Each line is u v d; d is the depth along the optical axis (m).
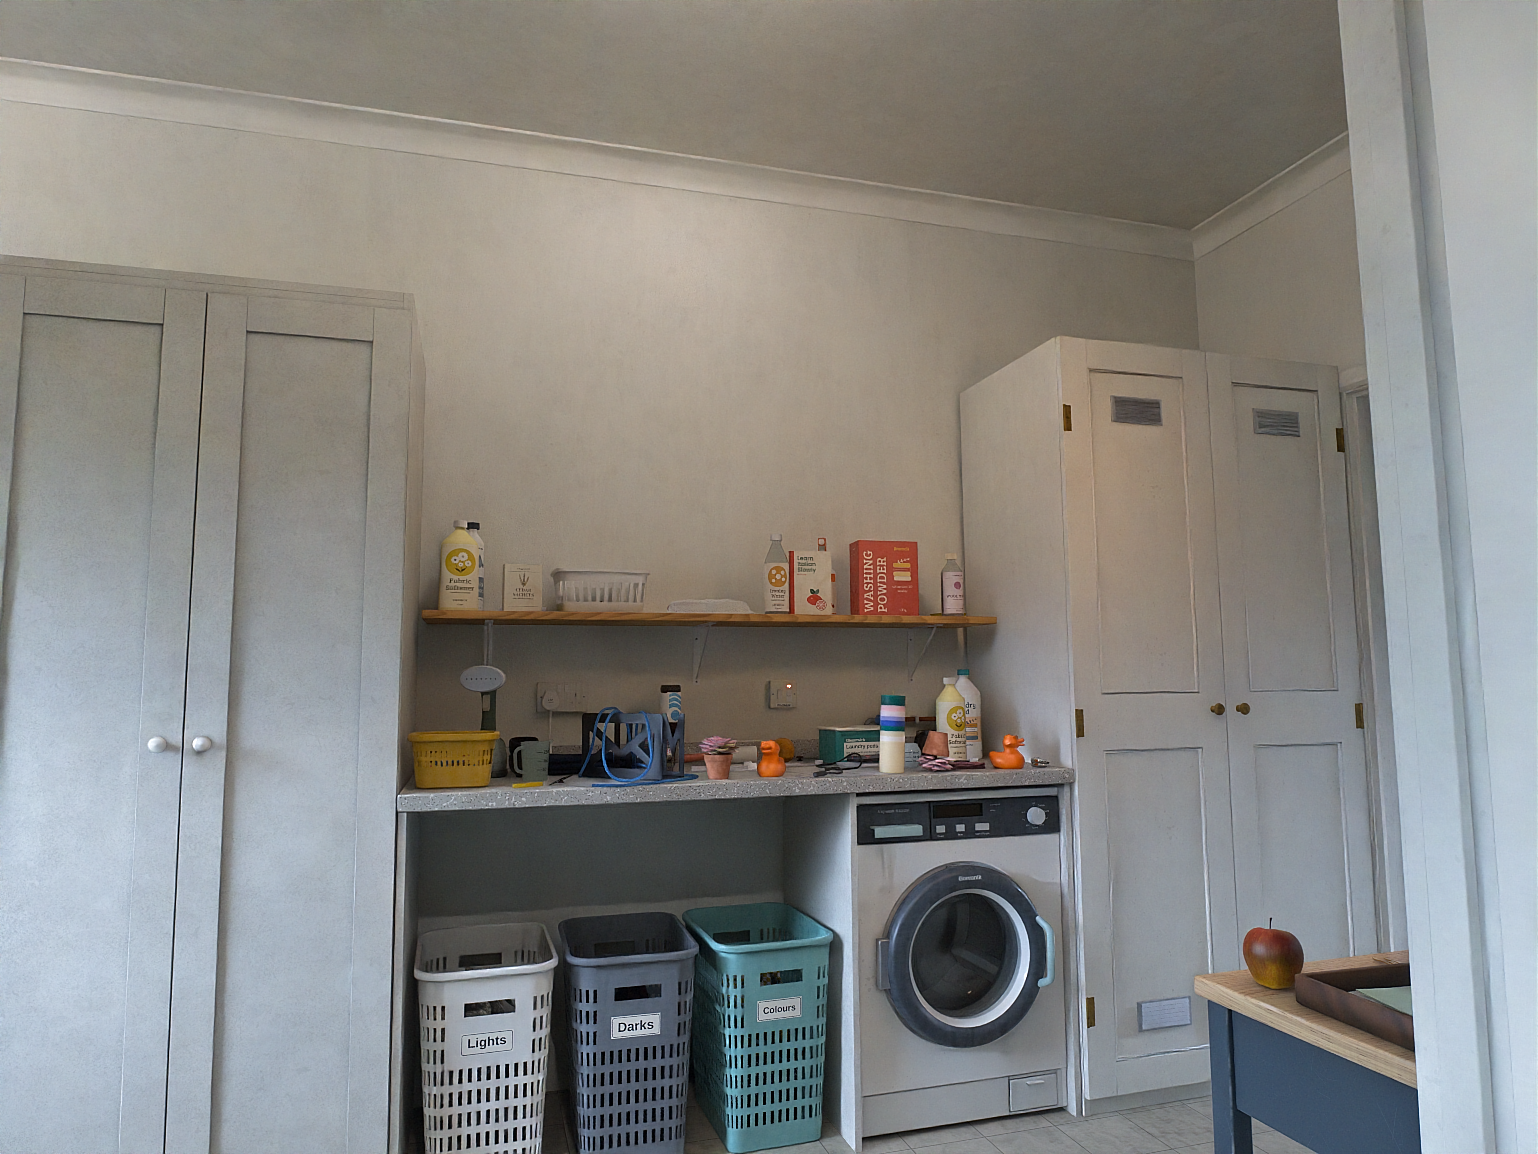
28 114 2.599
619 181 3.058
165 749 2.022
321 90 2.696
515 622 2.710
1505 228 0.650
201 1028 1.989
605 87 2.700
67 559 2.012
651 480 2.991
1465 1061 0.698
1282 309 3.265
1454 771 0.713
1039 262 3.478
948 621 2.933
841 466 3.177
